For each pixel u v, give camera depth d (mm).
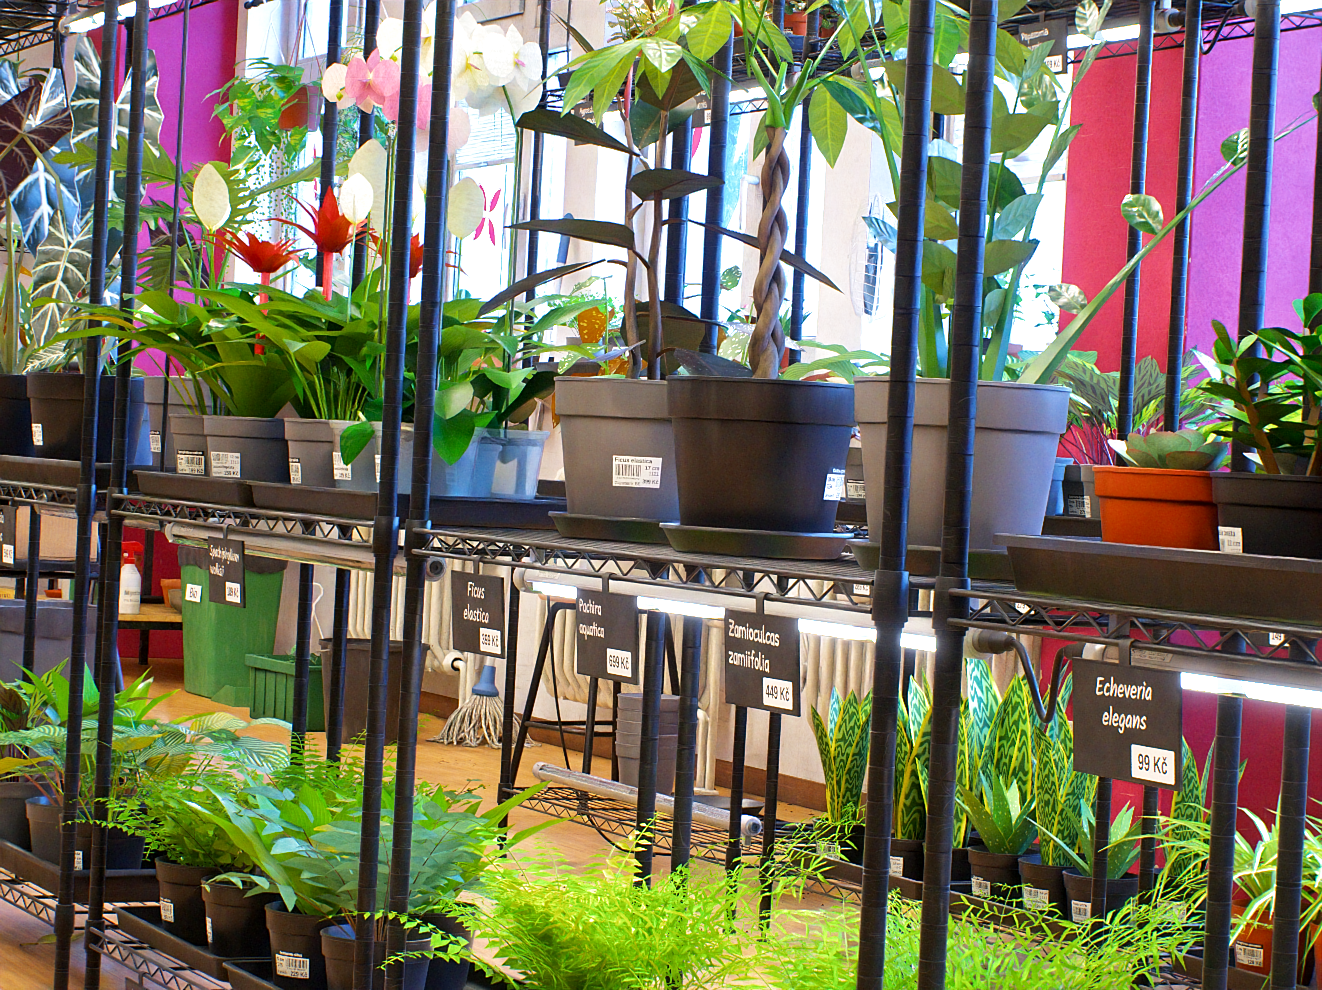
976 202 2300
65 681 4720
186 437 3992
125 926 4038
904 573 2380
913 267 2377
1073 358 4712
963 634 2306
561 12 8949
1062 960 2568
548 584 3141
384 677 3280
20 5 5377
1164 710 2058
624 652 2762
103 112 4213
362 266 4230
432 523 3362
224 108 9319
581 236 3060
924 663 6577
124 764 4444
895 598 2376
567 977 3044
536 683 7065
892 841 4880
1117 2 4539
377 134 9139
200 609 9390
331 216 4070
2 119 4583
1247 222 2515
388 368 3276
